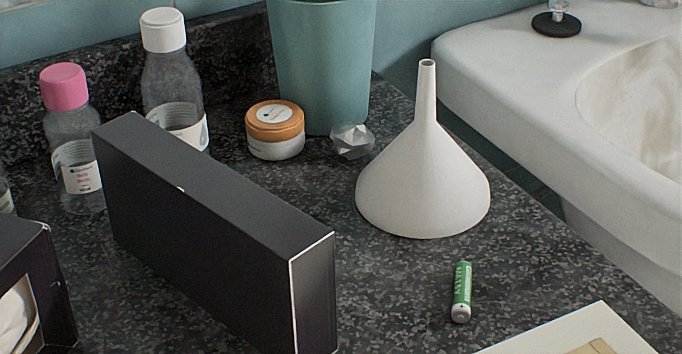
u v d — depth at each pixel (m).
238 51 0.696
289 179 0.629
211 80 0.697
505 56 0.769
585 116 0.770
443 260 0.556
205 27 0.671
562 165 0.670
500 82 0.733
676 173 0.856
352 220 0.590
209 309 0.518
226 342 0.503
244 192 0.476
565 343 0.495
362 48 0.638
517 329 0.507
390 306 0.524
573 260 0.554
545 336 0.500
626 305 0.520
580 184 0.658
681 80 0.844
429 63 0.556
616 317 0.510
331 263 0.458
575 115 0.692
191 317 0.519
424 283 0.540
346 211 0.598
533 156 0.699
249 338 0.498
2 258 0.435
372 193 0.586
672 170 0.859
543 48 0.780
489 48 0.782
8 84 0.614
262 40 0.702
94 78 0.646
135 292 0.537
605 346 0.491
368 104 0.708
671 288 0.660
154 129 0.528
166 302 0.530
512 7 0.844
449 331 0.507
